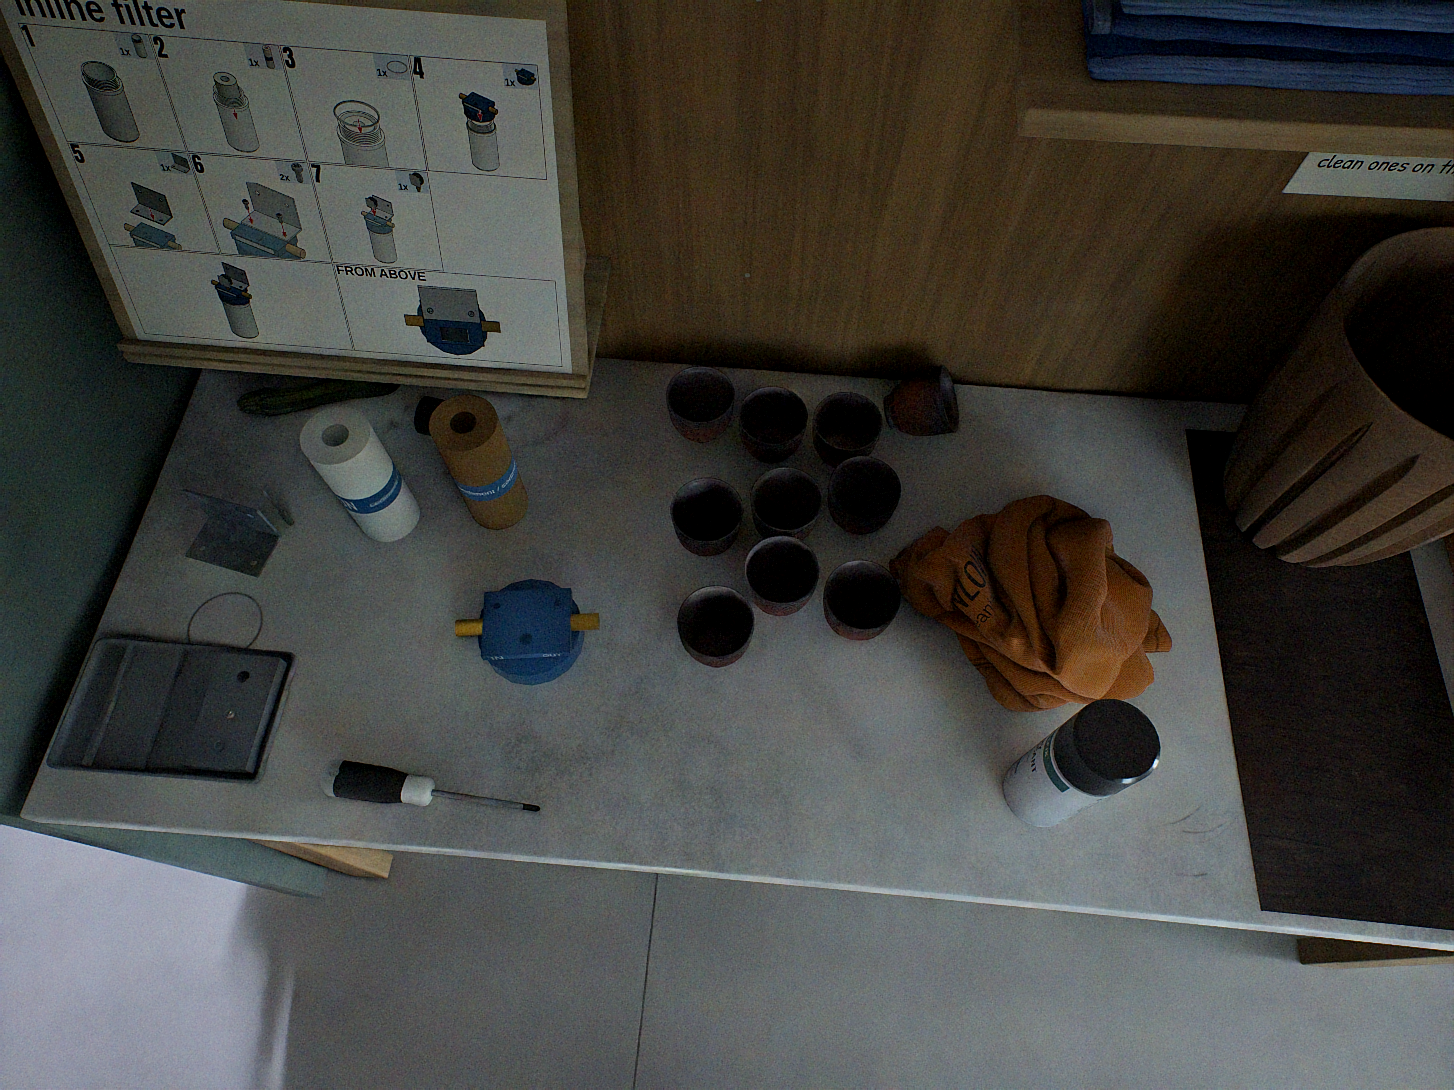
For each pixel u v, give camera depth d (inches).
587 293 37.79
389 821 34.96
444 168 31.11
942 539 37.94
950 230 35.83
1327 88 20.23
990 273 37.69
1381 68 20.12
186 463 41.53
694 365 44.13
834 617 35.73
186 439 42.07
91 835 40.33
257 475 41.30
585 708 36.88
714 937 62.46
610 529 40.31
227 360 36.17
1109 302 38.64
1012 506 38.07
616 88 31.49
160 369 42.26
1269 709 37.08
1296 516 36.02
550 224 32.04
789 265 38.21
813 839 34.81
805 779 35.76
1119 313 39.17
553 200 31.51
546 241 32.44
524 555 39.74
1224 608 38.92
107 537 39.71
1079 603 34.09
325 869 63.59
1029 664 35.45
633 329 42.71
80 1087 58.63
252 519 38.89
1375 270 34.40
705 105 31.78
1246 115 20.02
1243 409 43.28
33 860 64.31
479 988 61.04
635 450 42.05
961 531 37.53
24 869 64.06
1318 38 19.37
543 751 36.13
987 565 37.51
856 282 38.77
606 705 36.94
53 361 36.05
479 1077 58.90
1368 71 20.07
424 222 32.34
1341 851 34.79
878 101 31.09
